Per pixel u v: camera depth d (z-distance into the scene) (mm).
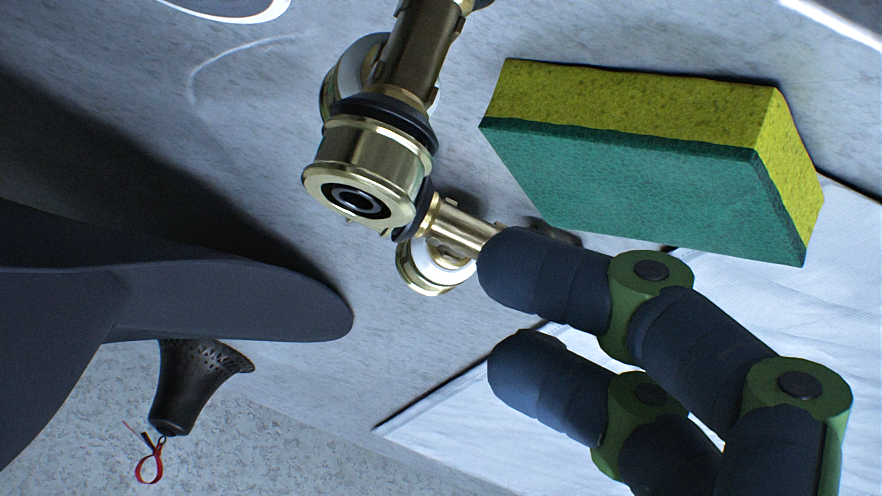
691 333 252
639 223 447
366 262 633
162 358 838
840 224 455
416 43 356
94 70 546
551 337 283
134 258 560
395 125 345
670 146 402
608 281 265
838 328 523
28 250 532
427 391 778
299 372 828
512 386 274
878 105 396
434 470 930
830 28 372
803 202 428
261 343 800
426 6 360
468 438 819
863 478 657
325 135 349
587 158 421
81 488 907
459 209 527
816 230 464
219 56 501
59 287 620
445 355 713
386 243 605
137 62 527
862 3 373
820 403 236
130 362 934
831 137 418
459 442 835
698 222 432
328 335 731
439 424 814
